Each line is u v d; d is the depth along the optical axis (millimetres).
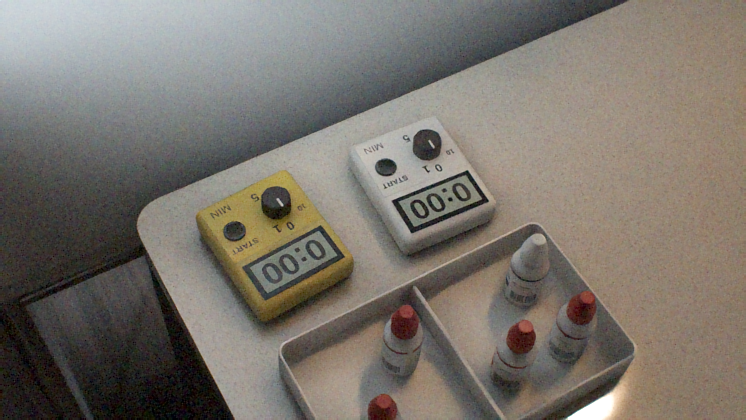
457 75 809
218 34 697
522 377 632
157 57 683
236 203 697
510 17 869
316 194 736
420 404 640
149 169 773
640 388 657
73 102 675
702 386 660
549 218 732
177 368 1621
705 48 838
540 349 666
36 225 755
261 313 657
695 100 804
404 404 640
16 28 602
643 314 689
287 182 709
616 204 742
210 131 776
